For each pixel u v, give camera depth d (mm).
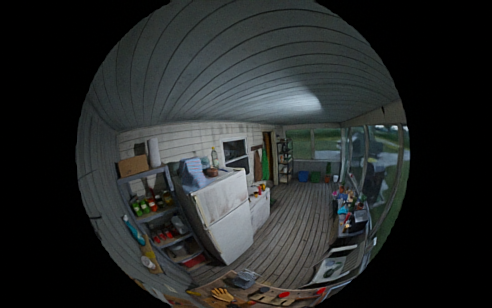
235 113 1359
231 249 1006
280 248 1255
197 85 466
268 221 2101
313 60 241
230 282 319
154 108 538
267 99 881
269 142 4164
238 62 331
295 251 1068
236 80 497
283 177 3963
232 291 198
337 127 2728
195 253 863
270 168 4349
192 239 1092
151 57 113
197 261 887
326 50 130
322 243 947
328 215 1594
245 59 310
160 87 337
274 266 870
